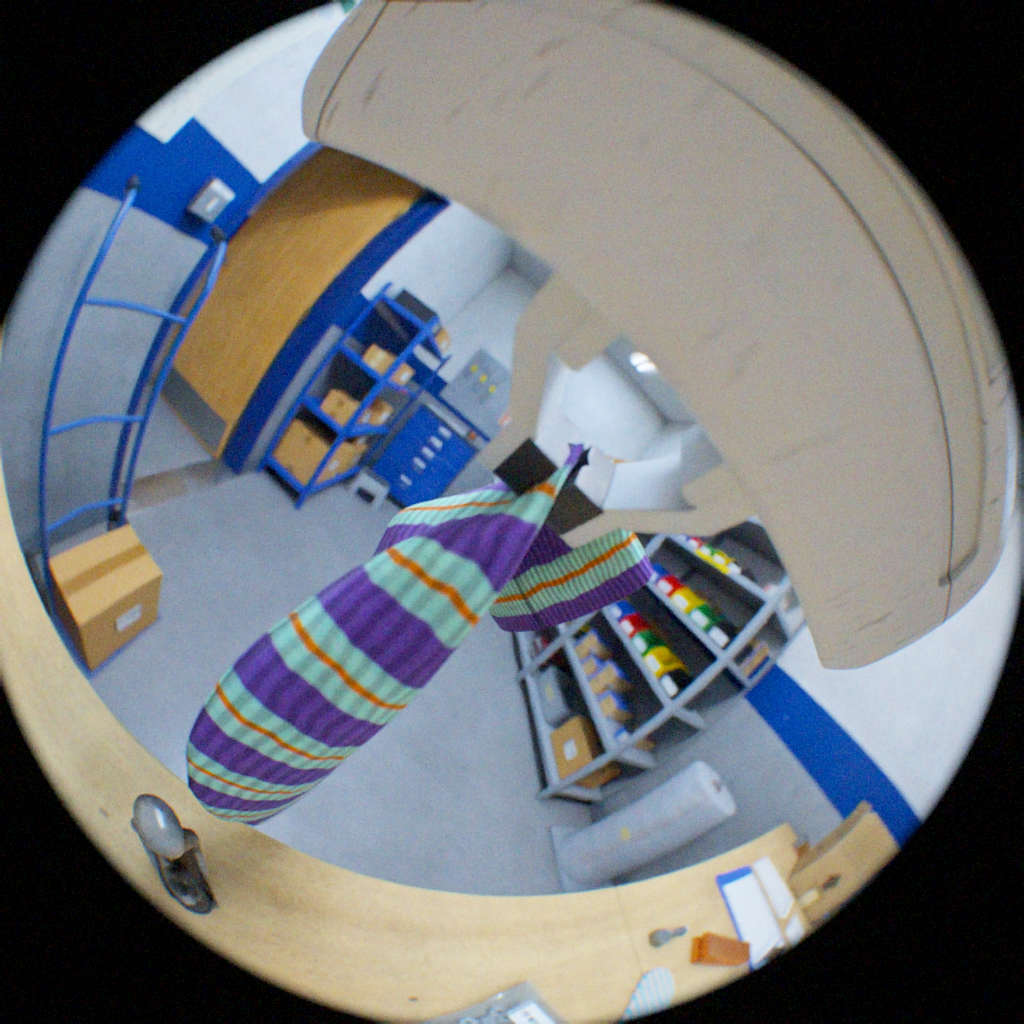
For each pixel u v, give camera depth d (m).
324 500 2.226
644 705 1.617
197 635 0.744
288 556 1.482
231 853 0.056
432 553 0.066
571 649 1.937
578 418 3.655
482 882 0.619
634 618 1.788
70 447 0.319
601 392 3.596
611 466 0.078
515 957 0.062
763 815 0.588
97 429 0.423
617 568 0.090
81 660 0.255
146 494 0.869
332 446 1.782
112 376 0.400
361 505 2.647
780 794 0.606
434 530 0.075
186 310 1.159
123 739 0.054
